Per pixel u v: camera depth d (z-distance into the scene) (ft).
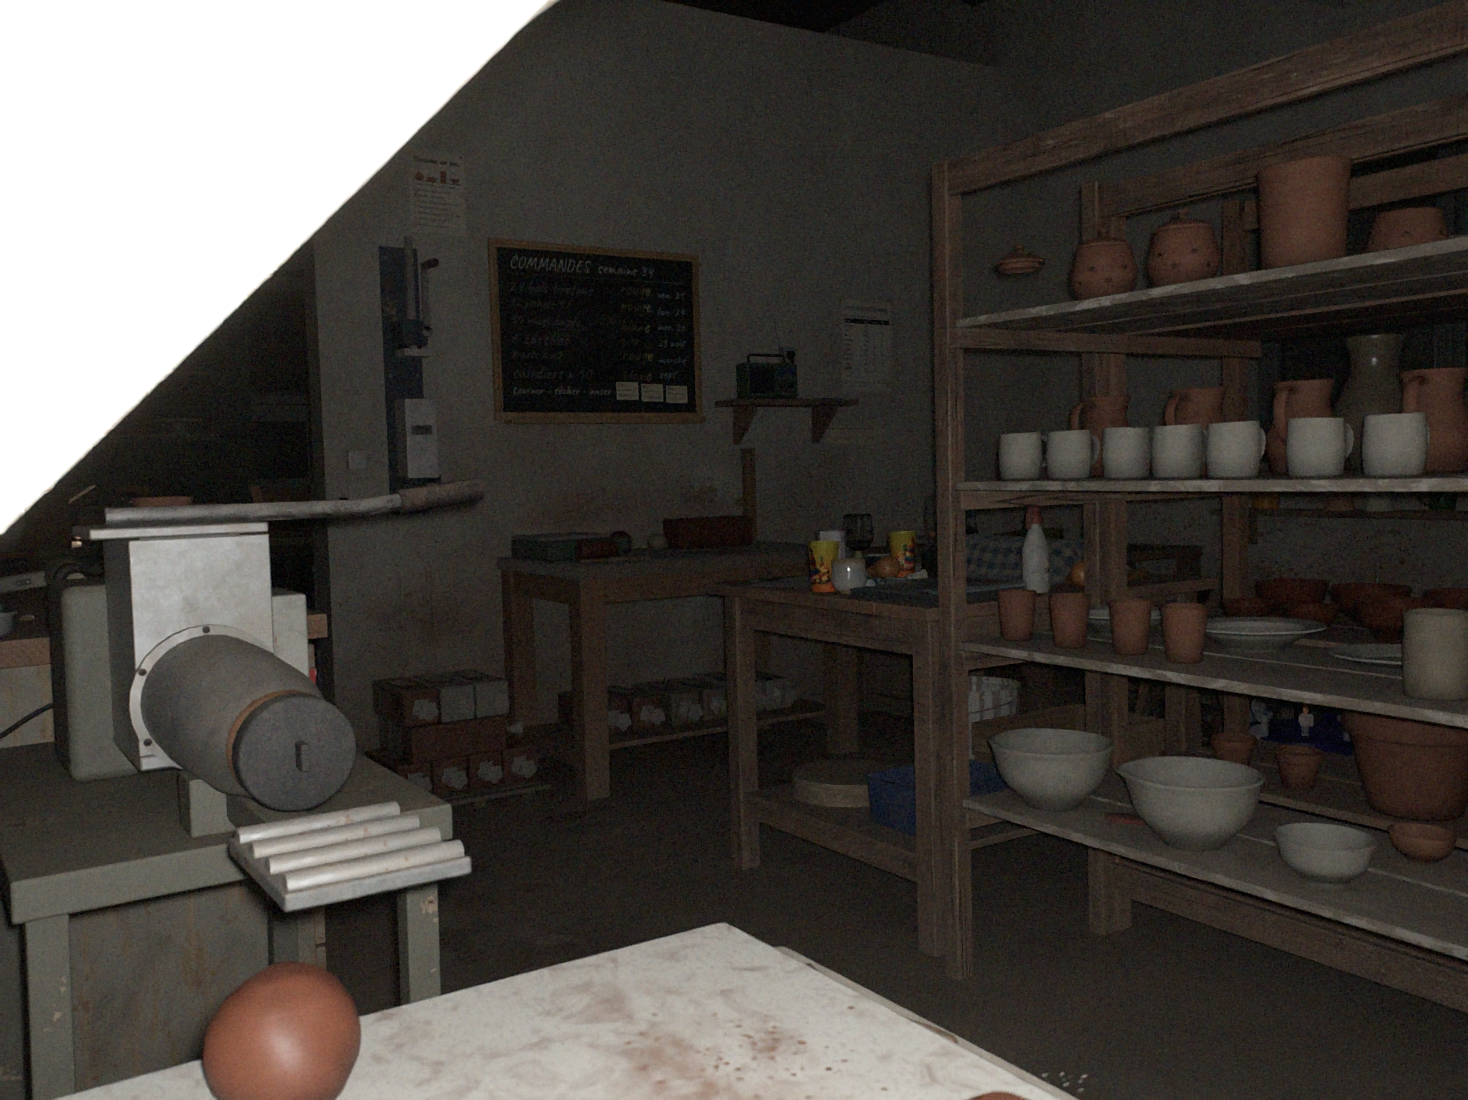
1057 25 19.468
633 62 16.968
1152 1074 7.766
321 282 14.870
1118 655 8.201
